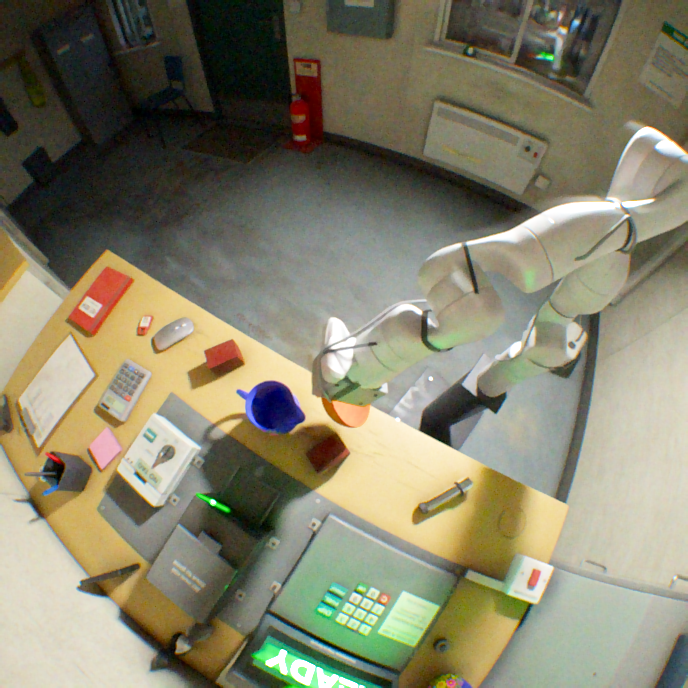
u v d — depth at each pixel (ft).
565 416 4.399
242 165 7.244
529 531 1.705
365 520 1.785
